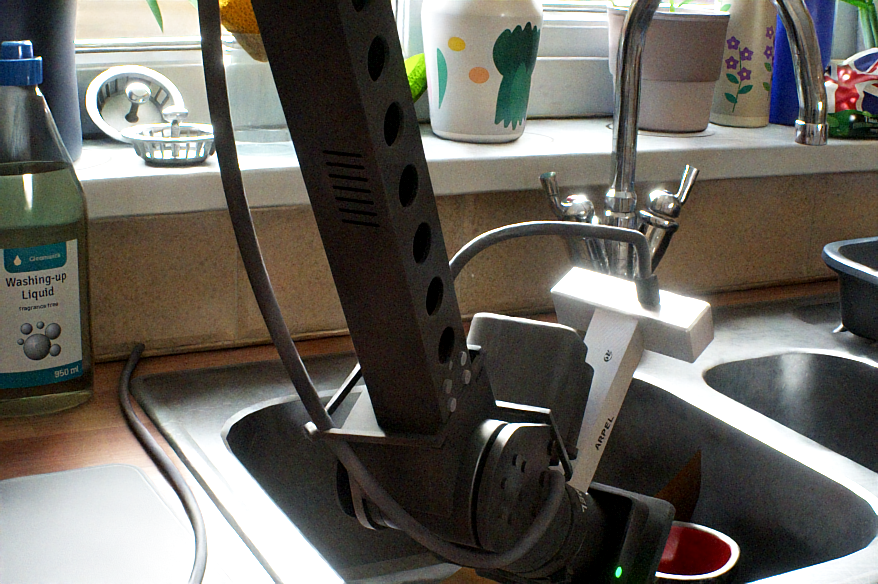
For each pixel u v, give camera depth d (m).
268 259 1.034
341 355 1.019
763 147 1.200
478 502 0.543
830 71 1.293
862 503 0.792
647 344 0.698
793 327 1.140
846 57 1.477
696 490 0.906
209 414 0.887
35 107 0.933
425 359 0.501
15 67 0.815
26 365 0.856
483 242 0.639
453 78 1.114
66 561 0.667
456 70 1.110
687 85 1.228
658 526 0.694
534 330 0.636
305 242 1.045
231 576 0.670
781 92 1.332
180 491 0.757
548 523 0.592
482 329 0.646
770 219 1.263
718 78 1.253
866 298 1.091
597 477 1.034
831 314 1.217
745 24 1.274
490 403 0.572
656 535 0.692
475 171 1.067
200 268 1.010
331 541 0.966
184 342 1.022
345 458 0.538
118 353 0.994
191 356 1.013
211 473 0.788
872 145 1.264
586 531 0.675
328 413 0.548
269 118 1.169
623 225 1.047
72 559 0.669
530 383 0.628
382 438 0.528
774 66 1.333
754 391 1.067
